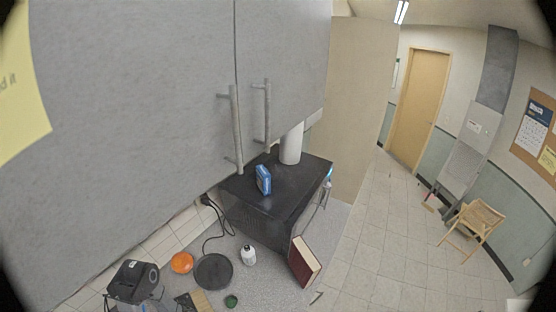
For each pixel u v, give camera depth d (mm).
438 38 1640
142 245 498
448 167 1638
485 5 488
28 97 52
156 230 551
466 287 796
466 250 1171
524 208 606
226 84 287
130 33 129
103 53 113
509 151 892
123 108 155
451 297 795
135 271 254
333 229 834
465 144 1373
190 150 263
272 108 438
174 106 217
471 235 1317
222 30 237
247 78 327
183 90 221
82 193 124
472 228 1056
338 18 1174
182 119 235
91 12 80
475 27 964
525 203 605
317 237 797
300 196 678
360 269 1345
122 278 235
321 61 639
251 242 770
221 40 243
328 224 864
